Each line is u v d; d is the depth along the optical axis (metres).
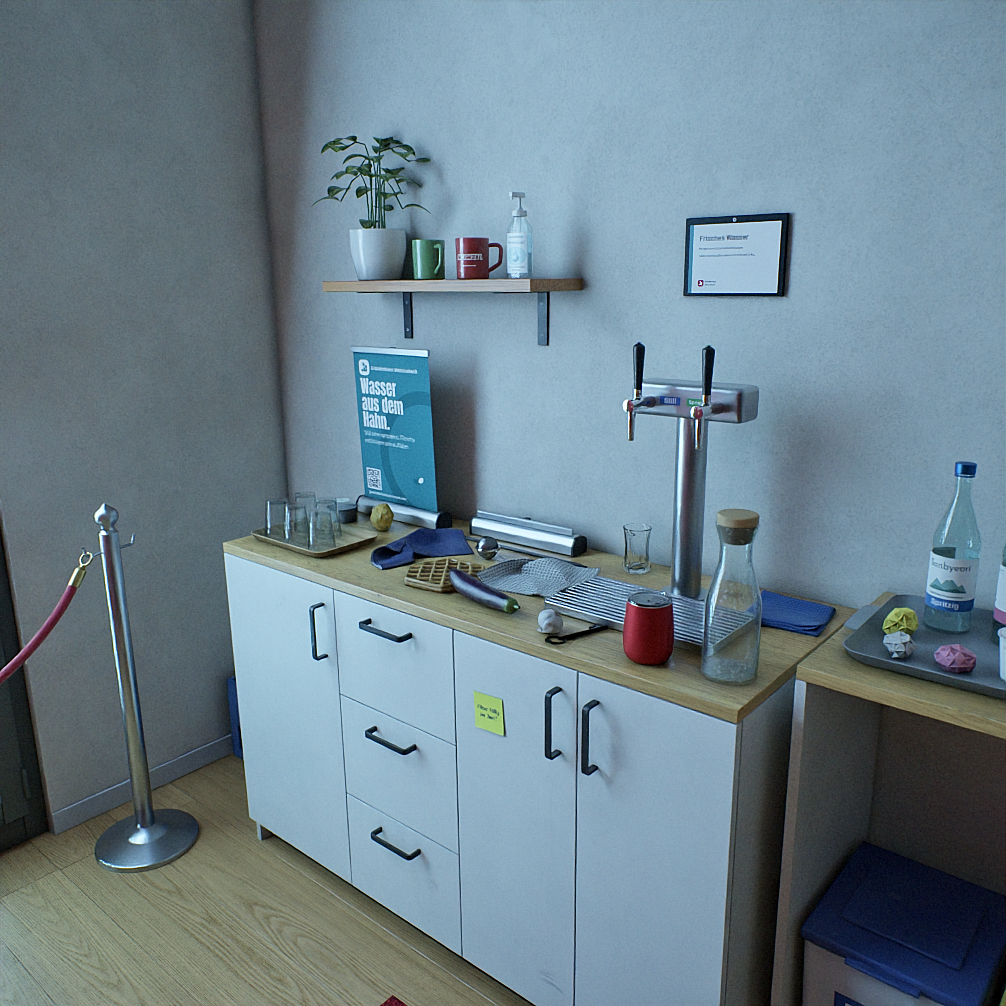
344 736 2.094
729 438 1.890
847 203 1.639
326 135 2.526
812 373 1.745
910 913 1.551
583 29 1.924
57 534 2.424
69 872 2.387
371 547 2.226
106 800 2.651
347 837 2.173
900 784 1.784
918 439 1.640
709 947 1.501
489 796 1.795
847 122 1.611
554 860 1.707
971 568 1.482
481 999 1.950
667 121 1.839
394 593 1.898
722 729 1.396
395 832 2.035
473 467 2.405
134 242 2.464
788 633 1.661
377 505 2.374
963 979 1.414
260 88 2.675
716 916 1.478
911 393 1.632
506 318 2.226
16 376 2.281
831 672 1.383
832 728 1.546
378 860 2.104
